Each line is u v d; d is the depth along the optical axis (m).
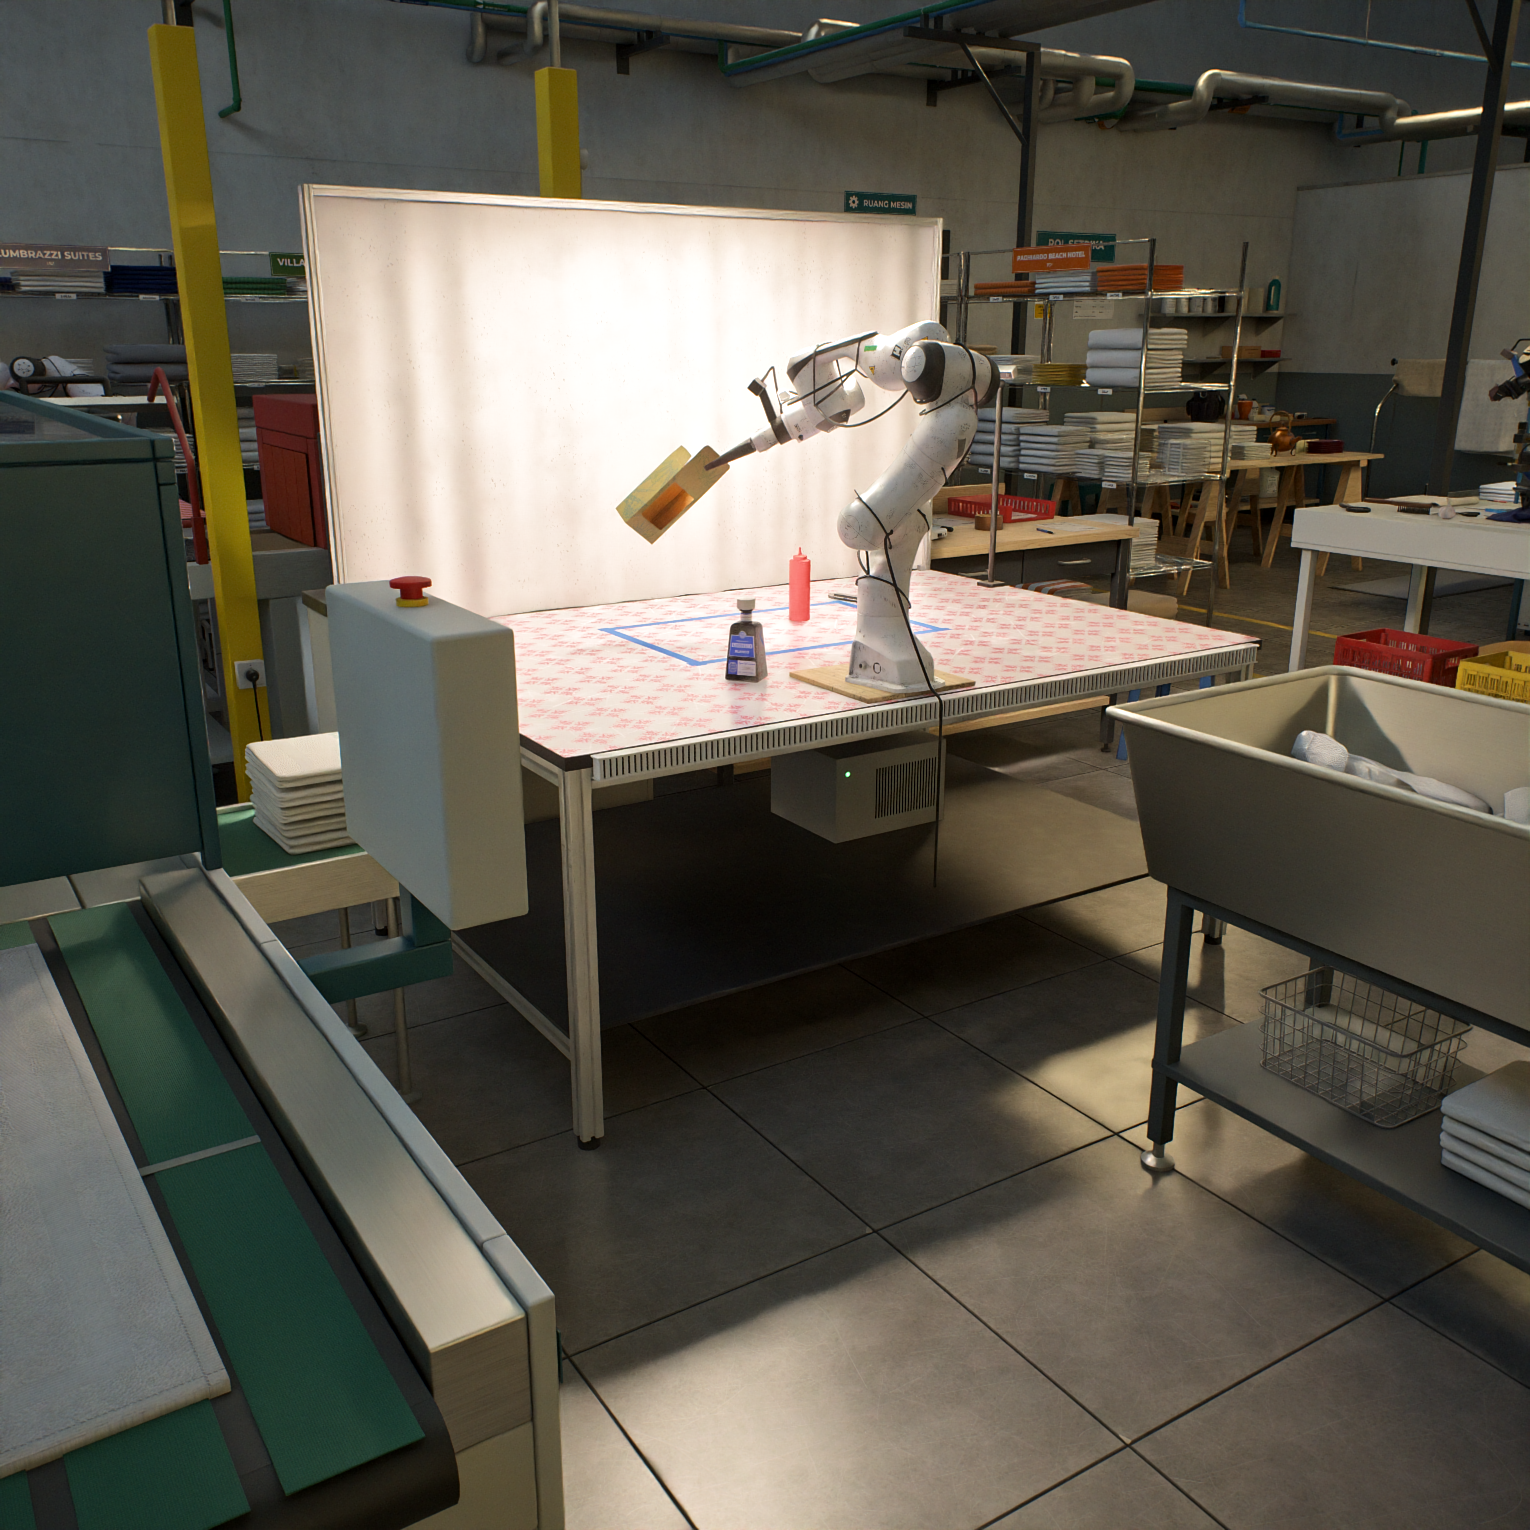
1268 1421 2.108
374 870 2.771
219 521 4.167
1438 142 12.370
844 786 3.748
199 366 4.037
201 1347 0.924
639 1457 2.039
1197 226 11.100
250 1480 0.828
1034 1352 2.246
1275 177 11.422
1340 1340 2.276
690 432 3.997
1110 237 10.649
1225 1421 2.107
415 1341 0.914
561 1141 2.827
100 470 1.506
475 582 3.765
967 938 3.771
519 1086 3.033
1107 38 10.184
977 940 3.758
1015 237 10.179
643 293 3.814
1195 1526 1.924
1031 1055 3.162
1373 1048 2.678
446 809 1.290
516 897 1.350
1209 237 11.197
